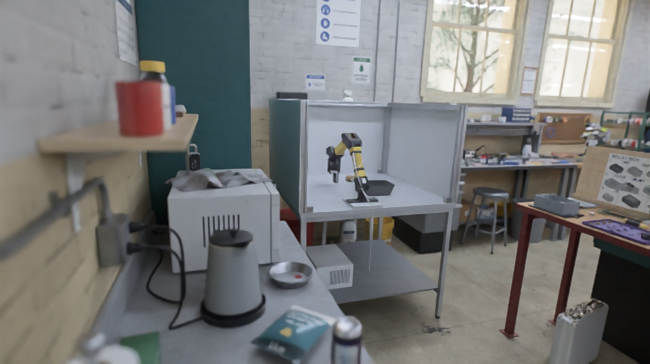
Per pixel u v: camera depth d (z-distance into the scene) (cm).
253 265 97.5
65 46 71.5
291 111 215.7
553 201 207.2
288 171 230.3
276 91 355.9
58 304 63.5
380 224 340.7
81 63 80.3
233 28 157.0
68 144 58.8
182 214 116.9
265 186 133.5
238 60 160.5
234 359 83.5
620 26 467.4
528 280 320.7
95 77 90.0
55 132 65.2
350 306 271.9
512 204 451.1
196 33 153.3
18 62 53.3
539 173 478.4
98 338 45.6
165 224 166.9
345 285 253.5
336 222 407.0
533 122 428.9
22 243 47.6
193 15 151.5
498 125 413.5
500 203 462.5
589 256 376.3
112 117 104.5
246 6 156.6
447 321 256.8
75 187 71.0
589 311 205.8
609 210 214.6
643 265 215.2
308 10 347.8
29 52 56.8
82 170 70.7
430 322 255.1
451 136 242.2
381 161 331.1
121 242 87.6
